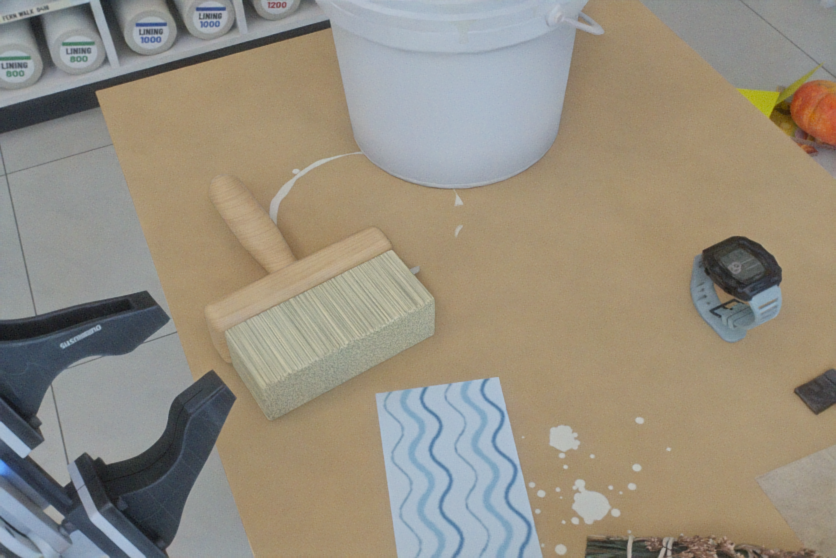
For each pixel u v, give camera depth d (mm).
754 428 672
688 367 709
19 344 362
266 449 678
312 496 652
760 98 2069
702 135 882
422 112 780
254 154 891
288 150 893
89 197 2064
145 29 2146
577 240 800
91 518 391
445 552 618
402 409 693
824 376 690
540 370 713
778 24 2377
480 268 784
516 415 688
